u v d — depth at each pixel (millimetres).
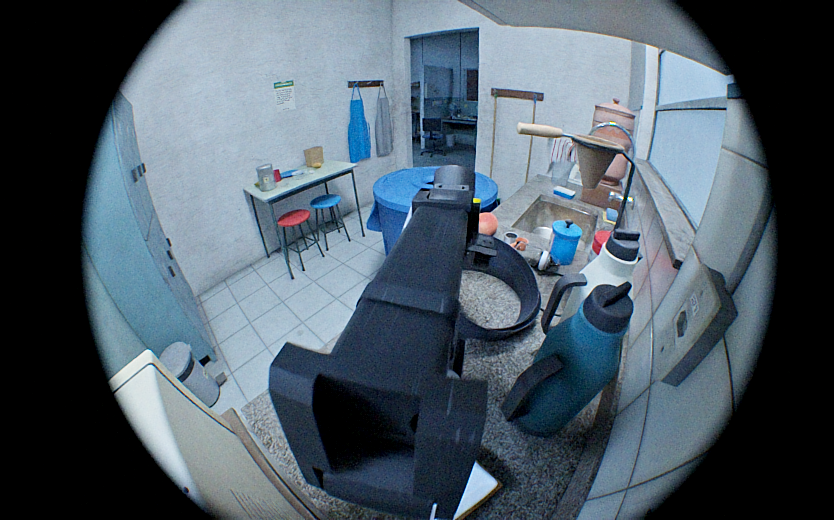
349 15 1994
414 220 224
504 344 515
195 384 886
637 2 86
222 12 1020
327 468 88
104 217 517
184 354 881
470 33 5090
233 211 1923
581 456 285
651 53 684
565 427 342
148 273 803
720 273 152
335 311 1755
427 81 5368
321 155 2314
